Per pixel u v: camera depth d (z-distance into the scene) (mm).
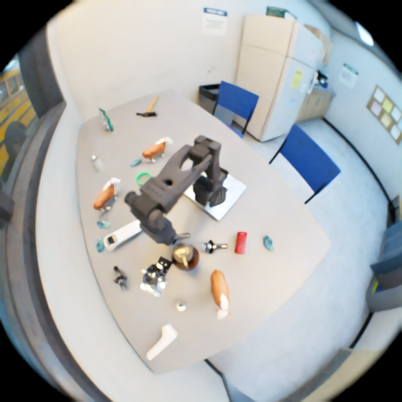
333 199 1433
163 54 872
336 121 2298
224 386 415
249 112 990
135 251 414
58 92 416
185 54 961
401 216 835
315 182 713
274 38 668
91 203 483
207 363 617
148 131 689
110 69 744
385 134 1096
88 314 231
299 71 900
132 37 578
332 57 1180
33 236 174
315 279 995
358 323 586
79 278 294
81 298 249
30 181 198
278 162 1644
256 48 912
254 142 1794
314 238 447
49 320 98
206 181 364
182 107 821
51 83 328
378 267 751
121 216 466
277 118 1470
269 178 567
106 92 907
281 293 361
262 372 576
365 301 722
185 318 329
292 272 392
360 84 1040
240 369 623
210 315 336
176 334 283
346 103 1743
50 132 332
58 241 279
